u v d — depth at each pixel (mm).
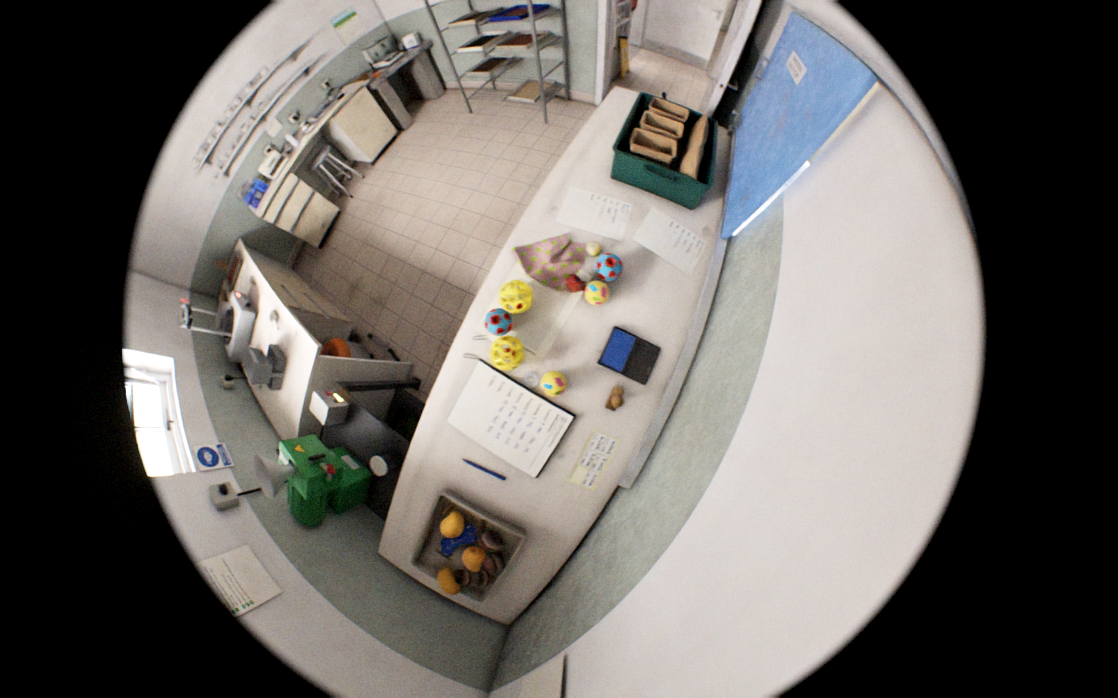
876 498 57
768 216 425
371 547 645
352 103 1276
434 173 1907
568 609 384
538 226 763
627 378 679
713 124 661
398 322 1713
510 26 1212
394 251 1809
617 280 721
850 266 172
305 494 470
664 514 366
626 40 1572
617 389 660
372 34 1043
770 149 387
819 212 244
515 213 1770
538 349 706
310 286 1698
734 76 950
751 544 162
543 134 1888
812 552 86
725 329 496
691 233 727
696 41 1630
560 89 1764
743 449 277
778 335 304
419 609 476
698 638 109
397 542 633
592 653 199
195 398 369
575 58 1455
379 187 1956
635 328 697
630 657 145
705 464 346
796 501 144
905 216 72
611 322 704
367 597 400
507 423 667
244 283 979
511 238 763
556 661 221
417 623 407
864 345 134
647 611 211
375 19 893
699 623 128
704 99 1120
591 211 759
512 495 649
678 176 626
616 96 851
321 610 221
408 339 1686
